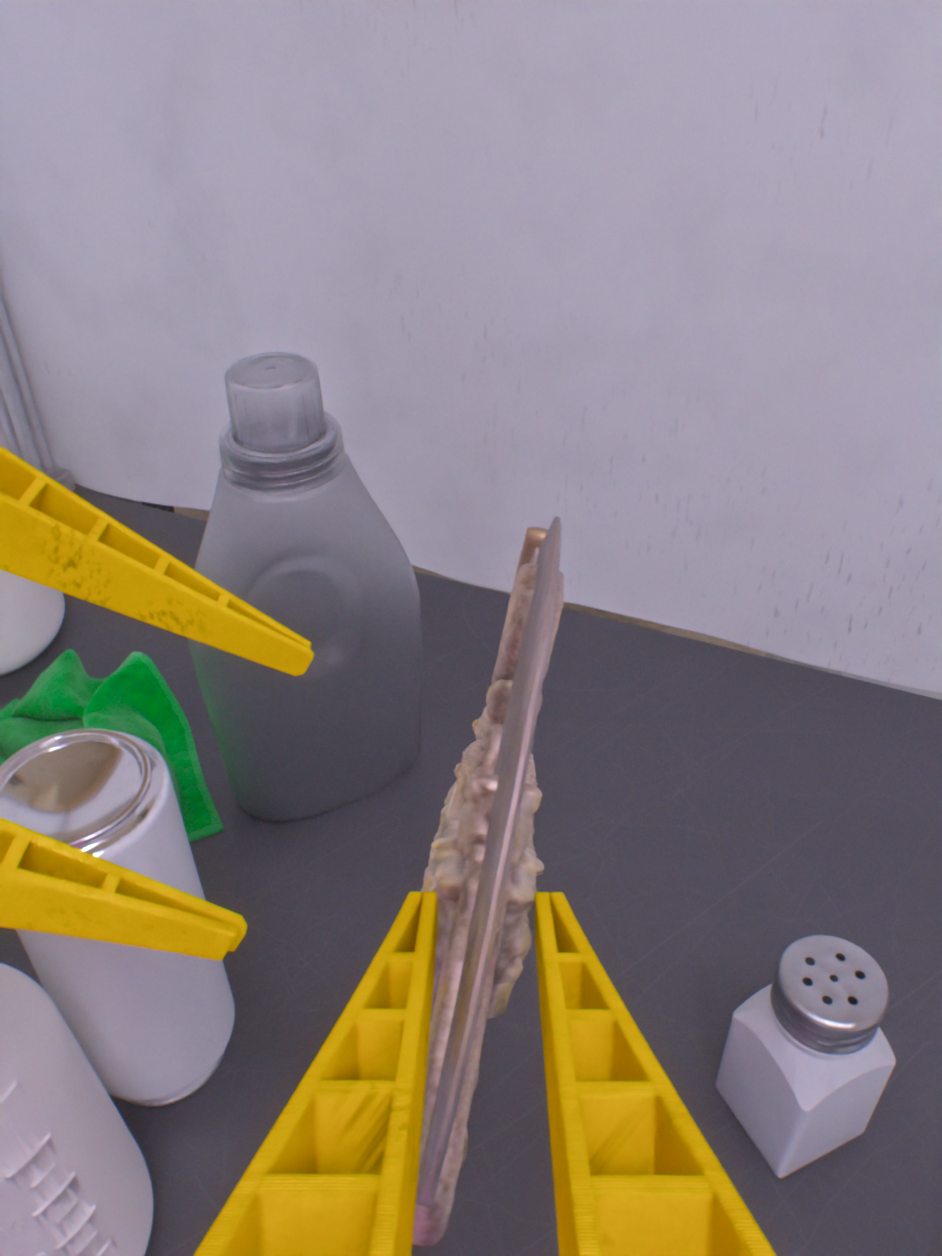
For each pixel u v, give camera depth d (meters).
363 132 0.580
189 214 0.657
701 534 0.646
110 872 0.152
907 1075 0.448
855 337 0.537
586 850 0.546
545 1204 0.407
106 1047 0.397
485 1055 0.456
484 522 0.700
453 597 0.724
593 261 0.570
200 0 0.570
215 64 0.588
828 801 0.572
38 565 0.204
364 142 0.583
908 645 0.629
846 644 0.645
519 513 0.686
